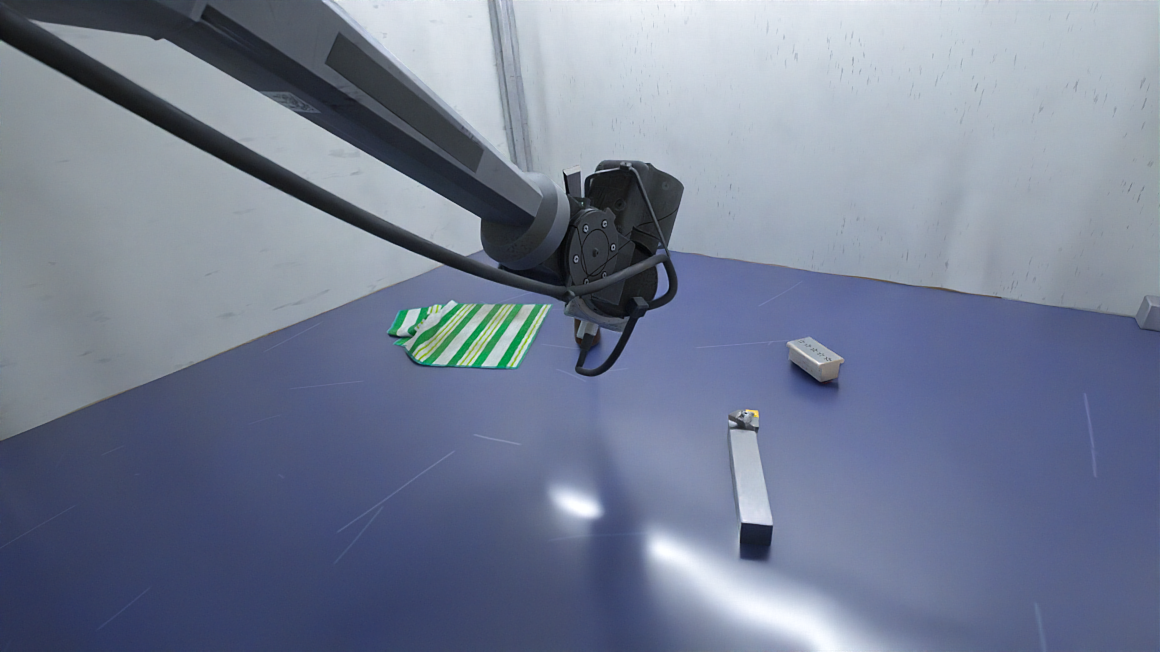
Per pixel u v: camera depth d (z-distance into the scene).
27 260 0.626
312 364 0.751
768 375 0.621
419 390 0.659
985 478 0.445
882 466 0.468
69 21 0.147
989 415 0.520
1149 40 0.576
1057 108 0.645
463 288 0.990
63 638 0.380
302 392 0.680
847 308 0.769
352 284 0.977
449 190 0.232
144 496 0.517
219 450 0.578
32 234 0.624
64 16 0.141
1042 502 0.417
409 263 1.065
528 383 0.652
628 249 0.327
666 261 0.347
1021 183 0.695
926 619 0.339
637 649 0.337
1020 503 0.417
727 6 0.835
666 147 1.008
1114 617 0.330
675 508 0.444
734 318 0.771
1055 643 0.319
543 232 0.256
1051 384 0.558
